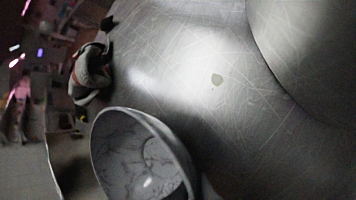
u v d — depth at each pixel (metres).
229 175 0.097
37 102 1.568
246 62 0.099
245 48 0.099
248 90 0.097
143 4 0.177
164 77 0.140
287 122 0.076
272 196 0.070
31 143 0.840
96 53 0.192
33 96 1.510
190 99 0.123
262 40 0.072
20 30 1.559
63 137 0.166
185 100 0.126
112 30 0.218
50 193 0.552
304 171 0.057
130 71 0.170
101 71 0.185
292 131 0.073
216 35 0.114
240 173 0.092
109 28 0.221
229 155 0.100
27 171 0.491
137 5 0.186
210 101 0.114
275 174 0.074
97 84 0.160
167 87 0.137
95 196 0.104
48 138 0.133
